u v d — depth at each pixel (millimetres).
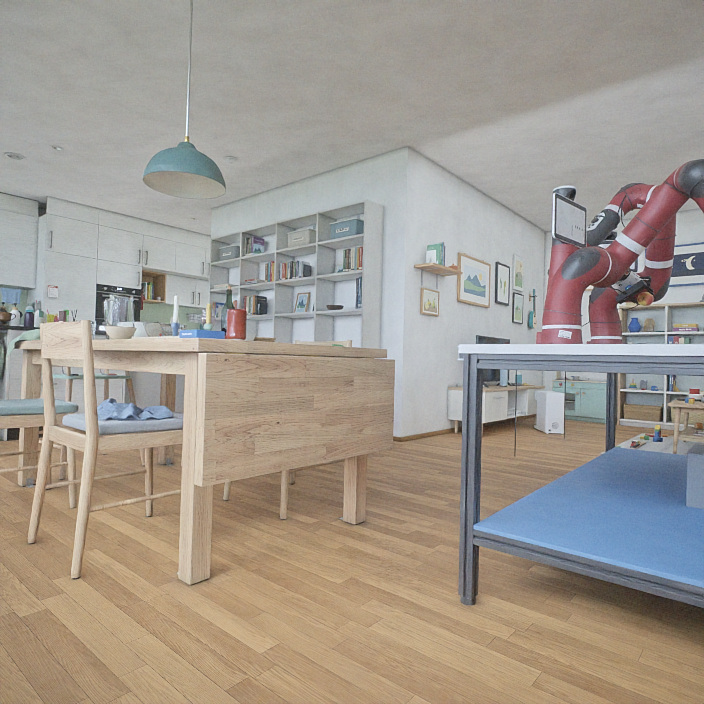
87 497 1527
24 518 2041
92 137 4320
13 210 5964
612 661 1156
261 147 4431
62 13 2754
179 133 4197
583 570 1213
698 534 1370
